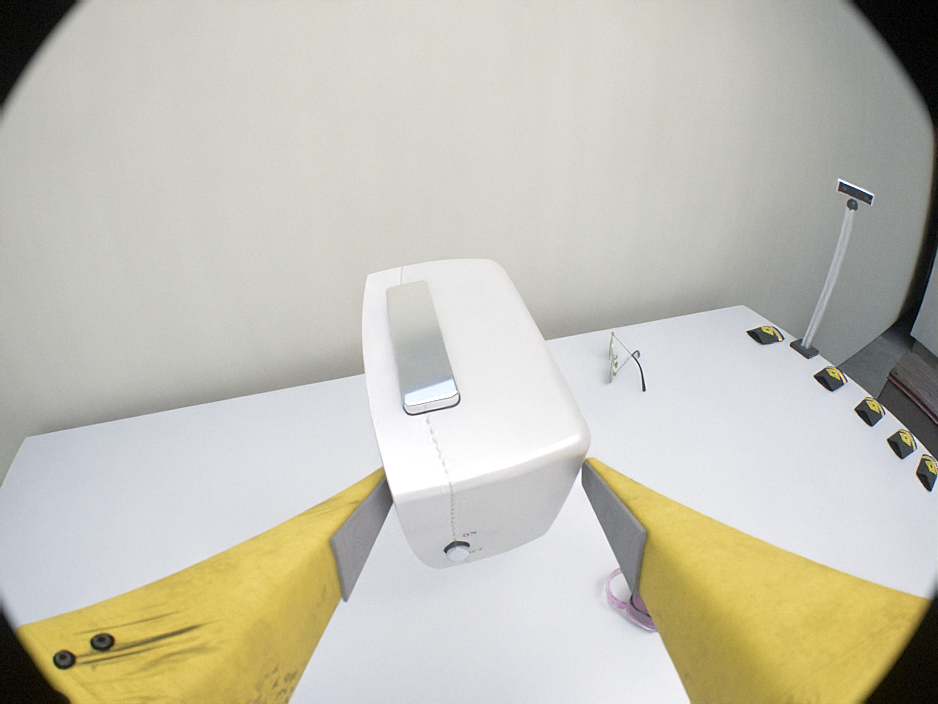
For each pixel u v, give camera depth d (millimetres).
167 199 407
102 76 261
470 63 448
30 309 366
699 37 491
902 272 1862
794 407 505
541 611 296
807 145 724
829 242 1018
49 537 276
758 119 633
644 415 514
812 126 691
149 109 328
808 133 701
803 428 462
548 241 653
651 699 212
